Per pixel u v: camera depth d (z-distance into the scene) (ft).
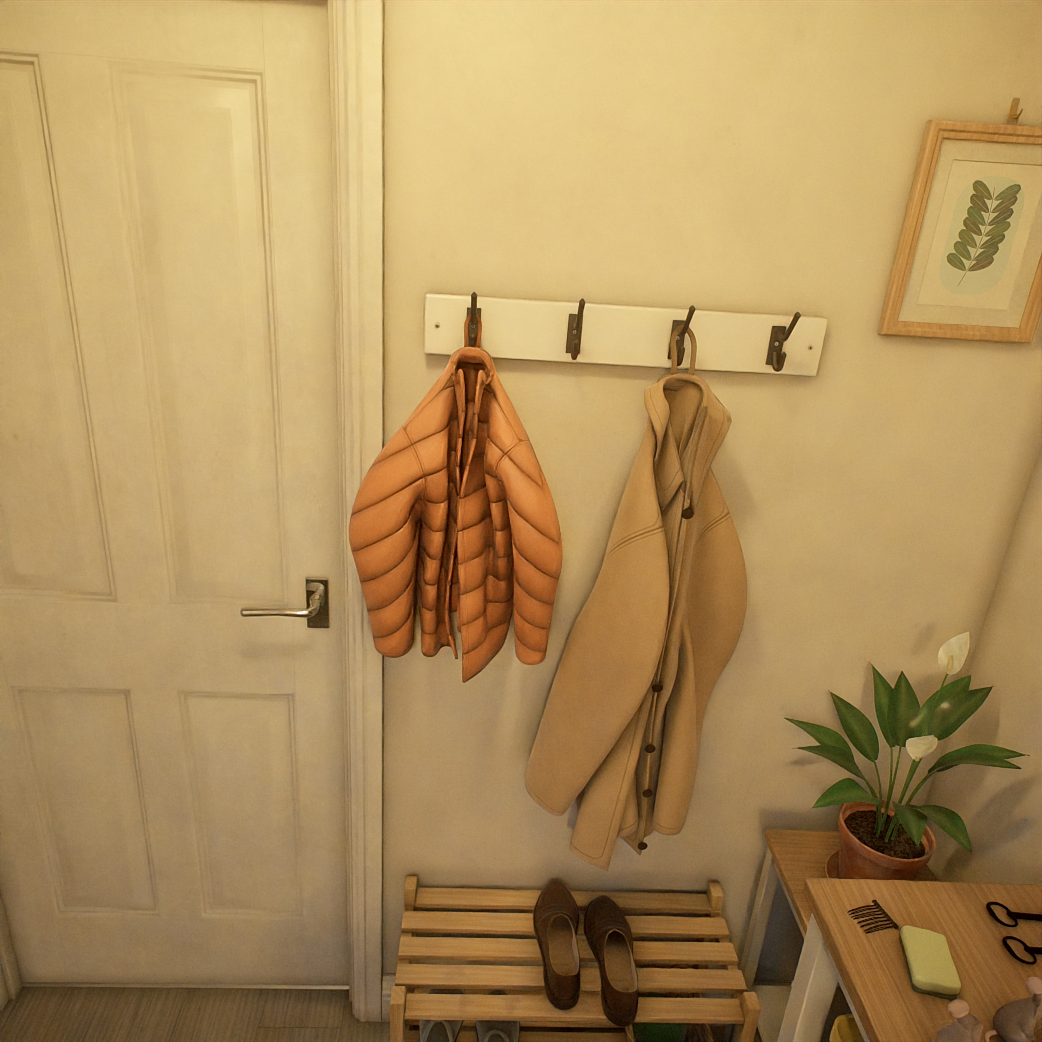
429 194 3.880
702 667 4.727
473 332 4.064
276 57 3.825
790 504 4.562
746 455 4.441
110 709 5.203
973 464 4.505
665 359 4.156
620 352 4.135
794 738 5.188
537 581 4.132
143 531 4.723
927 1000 3.430
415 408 3.982
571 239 3.979
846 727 4.769
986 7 3.661
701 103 3.769
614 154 3.840
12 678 5.072
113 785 5.426
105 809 5.500
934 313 4.154
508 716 5.052
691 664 4.401
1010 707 4.623
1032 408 4.391
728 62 3.709
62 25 3.752
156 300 4.252
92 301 4.222
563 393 4.274
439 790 5.256
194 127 3.937
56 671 5.063
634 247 4.003
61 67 3.816
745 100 3.771
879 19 3.664
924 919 3.817
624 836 4.963
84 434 4.523
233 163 4.004
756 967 5.639
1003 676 4.694
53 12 3.731
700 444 3.921
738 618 4.522
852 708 4.855
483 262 4.007
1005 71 3.762
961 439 4.446
